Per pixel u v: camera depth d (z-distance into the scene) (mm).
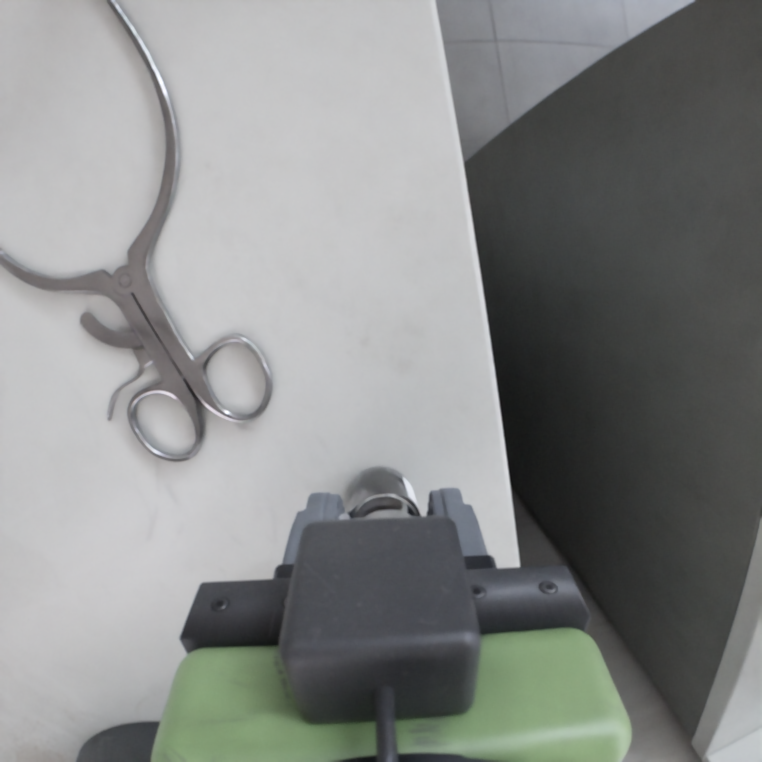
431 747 76
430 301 152
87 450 141
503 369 839
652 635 550
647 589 533
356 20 87
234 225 118
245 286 131
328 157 114
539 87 693
